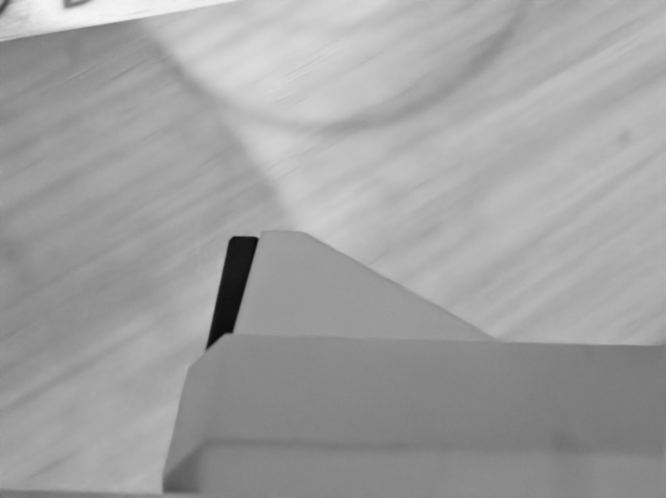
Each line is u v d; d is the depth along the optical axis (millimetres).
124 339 248
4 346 240
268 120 251
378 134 260
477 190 271
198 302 253
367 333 75
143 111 241
